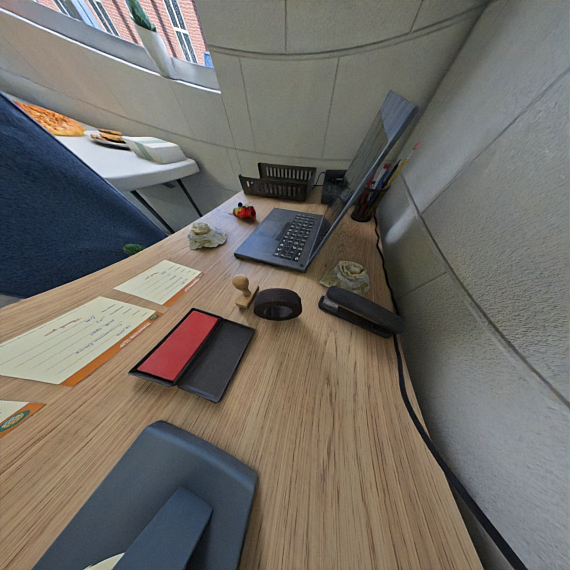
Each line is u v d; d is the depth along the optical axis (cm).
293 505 14.8
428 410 20.9
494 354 16.5
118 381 20.4
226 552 13.0
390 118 18.0
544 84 23.6
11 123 44.8
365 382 20.0
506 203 20.2
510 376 15.6
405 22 48.5
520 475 15.0
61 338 24.0
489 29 40.4
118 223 57.1
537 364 14.7
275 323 25.1
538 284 15.7
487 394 16.5
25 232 46.8
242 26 56.1
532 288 15.9
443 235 25.8
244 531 13.3
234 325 24.5
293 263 33.2
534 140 21.1
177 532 12.1
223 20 57.1
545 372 14.4
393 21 48.7
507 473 15.5
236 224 47.4
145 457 15.4
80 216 51.5
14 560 15.1
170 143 82.0
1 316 26.4
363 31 50.2
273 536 14.2
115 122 94.2
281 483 15.3
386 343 23.3
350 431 17.2
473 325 18.3
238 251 35.8
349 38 51.1
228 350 21.9
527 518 14.8
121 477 15.0
